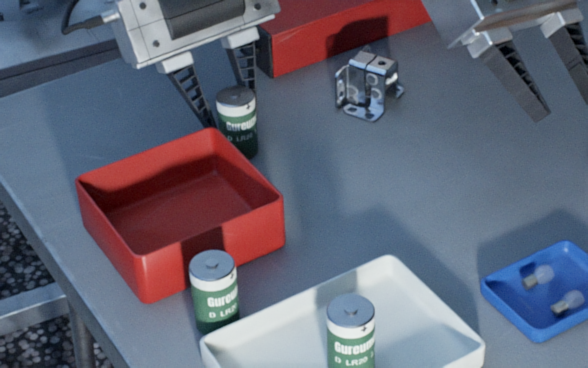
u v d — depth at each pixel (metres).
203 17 0.998
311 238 0.969
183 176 1.022
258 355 0.866
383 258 0.916
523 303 0.898
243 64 1.178
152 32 0.998
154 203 1.007
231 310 0.872
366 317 0.807
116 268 0.940
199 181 1.028
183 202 1.007
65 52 1.517
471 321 0.890
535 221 0.977
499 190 1.010
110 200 0.992
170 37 1.004
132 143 1.080
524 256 0.944
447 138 1.070
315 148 1.065
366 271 0.913
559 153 1.048
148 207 1.003
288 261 0.949
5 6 1.565
